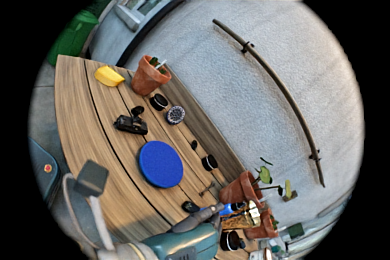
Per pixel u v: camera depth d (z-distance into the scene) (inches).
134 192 7.52
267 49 15.82
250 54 17.31
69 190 15.64
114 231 4.27
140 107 13.39
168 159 12.01
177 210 9.48
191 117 22.94
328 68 11.07
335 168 13.41
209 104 22.23
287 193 11.09
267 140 19.53
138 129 10.94
